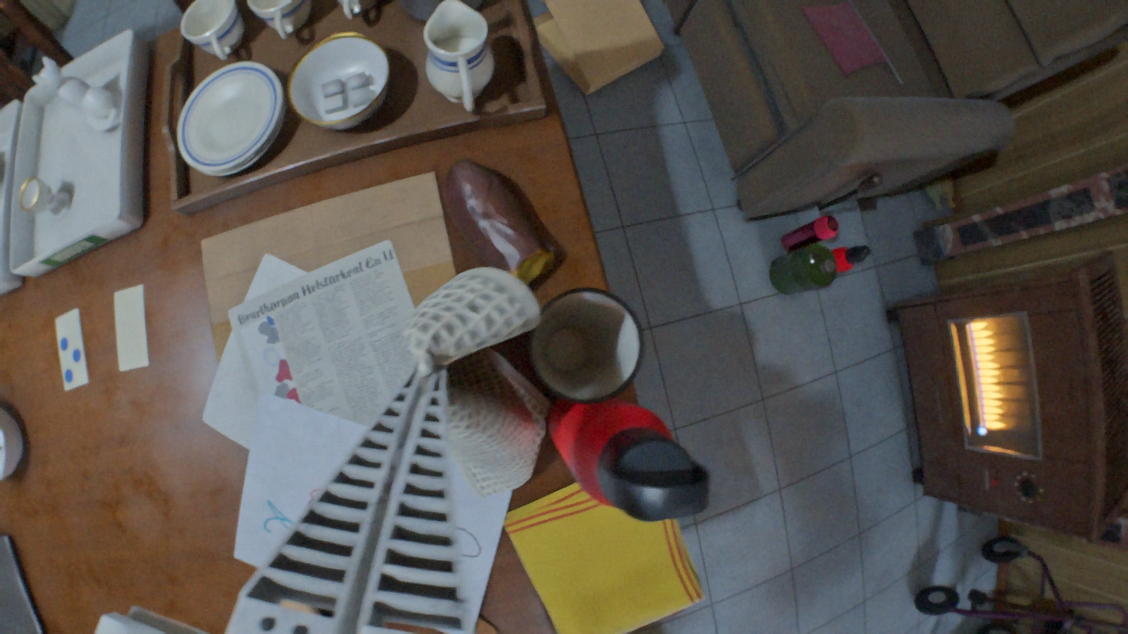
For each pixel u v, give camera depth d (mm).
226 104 437
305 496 442
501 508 465
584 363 468
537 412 475
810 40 943
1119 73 663
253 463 438
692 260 1336
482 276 232
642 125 1354
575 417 346
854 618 1318
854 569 1330
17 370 393
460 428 246
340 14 483
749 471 1308
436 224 481
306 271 460
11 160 371
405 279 473
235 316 444
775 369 1343
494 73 500
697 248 1342
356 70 471
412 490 146
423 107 487
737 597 1272
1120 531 704
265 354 446
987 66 836
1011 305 891
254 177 437
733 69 1088
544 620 463
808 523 1320
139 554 404
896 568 1353
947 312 1120
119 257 432
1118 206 672
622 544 475
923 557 1373
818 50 943
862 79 954
